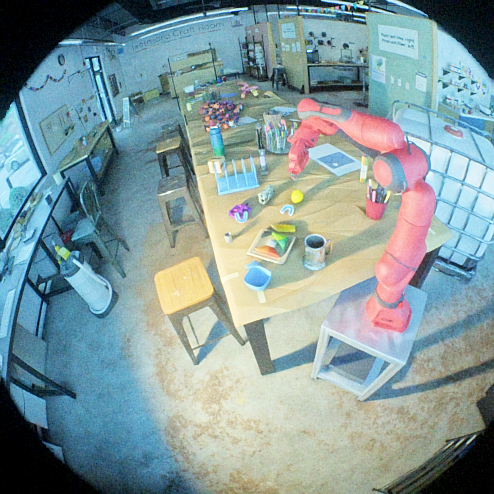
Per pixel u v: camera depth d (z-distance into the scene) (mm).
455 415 1177
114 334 2024
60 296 2378
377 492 955
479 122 3098
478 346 1485
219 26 7780
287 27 5224
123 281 2437
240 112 2760
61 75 2942
